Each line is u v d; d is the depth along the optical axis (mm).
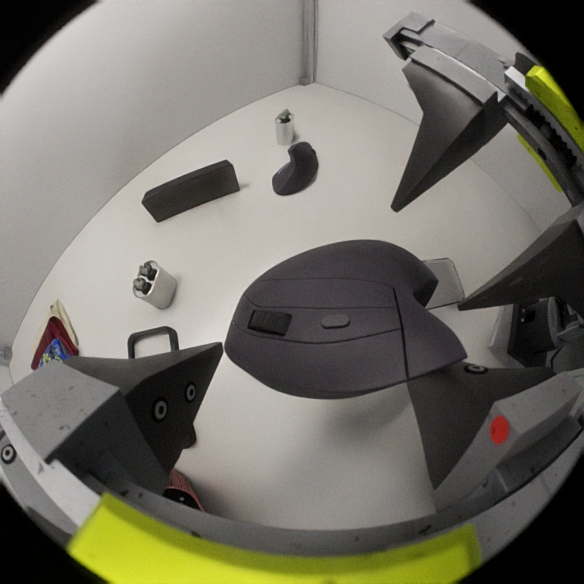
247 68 397
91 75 160
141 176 413
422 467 208
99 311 305
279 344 74
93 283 324
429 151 64
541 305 202
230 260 324
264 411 252
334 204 353
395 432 232
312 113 466
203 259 327
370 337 61
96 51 121
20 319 297
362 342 61
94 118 239
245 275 315
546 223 304
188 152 427
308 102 492
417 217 342
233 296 305
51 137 185
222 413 252
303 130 435
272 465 227
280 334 76
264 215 350
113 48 144
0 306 224
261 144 419
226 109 467
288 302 82
